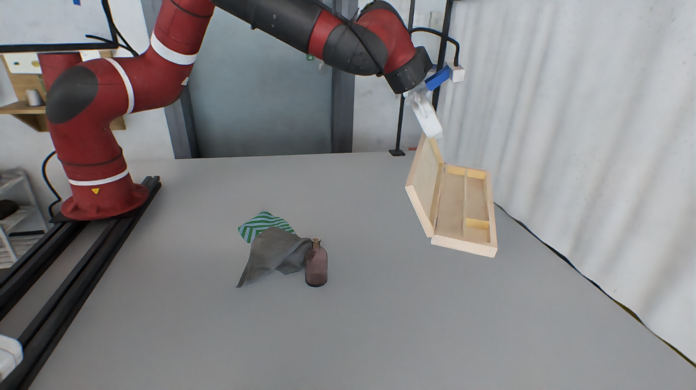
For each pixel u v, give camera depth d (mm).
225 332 631
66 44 770
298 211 1043
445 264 837
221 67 1961
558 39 851
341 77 1956
